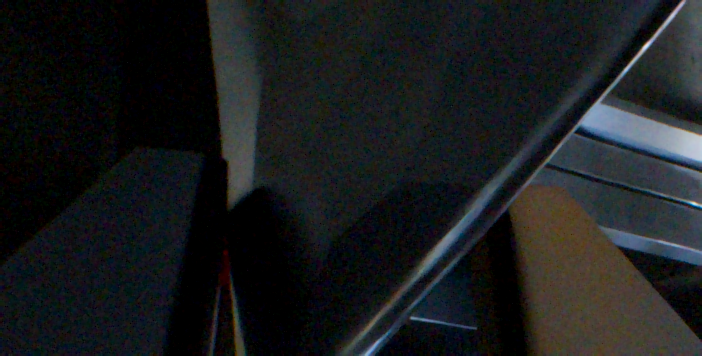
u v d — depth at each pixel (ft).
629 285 0.346
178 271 0.313
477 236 0.280
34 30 5.948
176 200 0.343
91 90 6.055
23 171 5.783
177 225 0.332
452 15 0.309
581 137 4.816
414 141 0.301
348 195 0.313
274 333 0.318
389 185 0.302
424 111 0.302
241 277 0.349
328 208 0.319
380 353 6.587
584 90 0.267
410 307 0.288
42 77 5.925
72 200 5.891
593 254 0.357
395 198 0.298
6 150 5.757
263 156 0.364
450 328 6.192
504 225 0.370
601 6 0.271
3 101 5.794
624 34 0.264
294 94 0.361
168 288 0.306
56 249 0.312
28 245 0.311
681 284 5.481
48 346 0.278
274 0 0.402
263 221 0.346
